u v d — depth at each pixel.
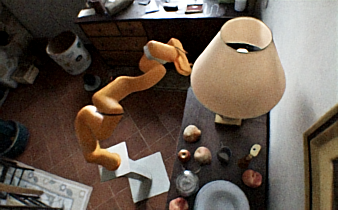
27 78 3.130
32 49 3.295
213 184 0.838
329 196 0.358
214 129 1.100
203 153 0.987
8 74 2.942
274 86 0.638
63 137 2.433
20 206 1.455
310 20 0.610
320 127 0.433
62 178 2.160
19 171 2.313
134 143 2.203
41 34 3.224
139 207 1.868
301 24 0.694
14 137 2.290
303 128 0.618
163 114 2.309
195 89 0.768
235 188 0.814
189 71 0.886
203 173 1.000
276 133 0.917
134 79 0.759
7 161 2.211
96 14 1.997
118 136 2.286
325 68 0.501
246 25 0.672
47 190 2.119
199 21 1.717
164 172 1.973
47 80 2.804
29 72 2.988
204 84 0.708
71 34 2.759
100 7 1.873
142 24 1.895
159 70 0.777
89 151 0.923
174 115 2.272
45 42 3.110
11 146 2.240
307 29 0.636
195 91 0.770
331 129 0.375
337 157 0.360
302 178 0.571
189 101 1.218
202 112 1.165
